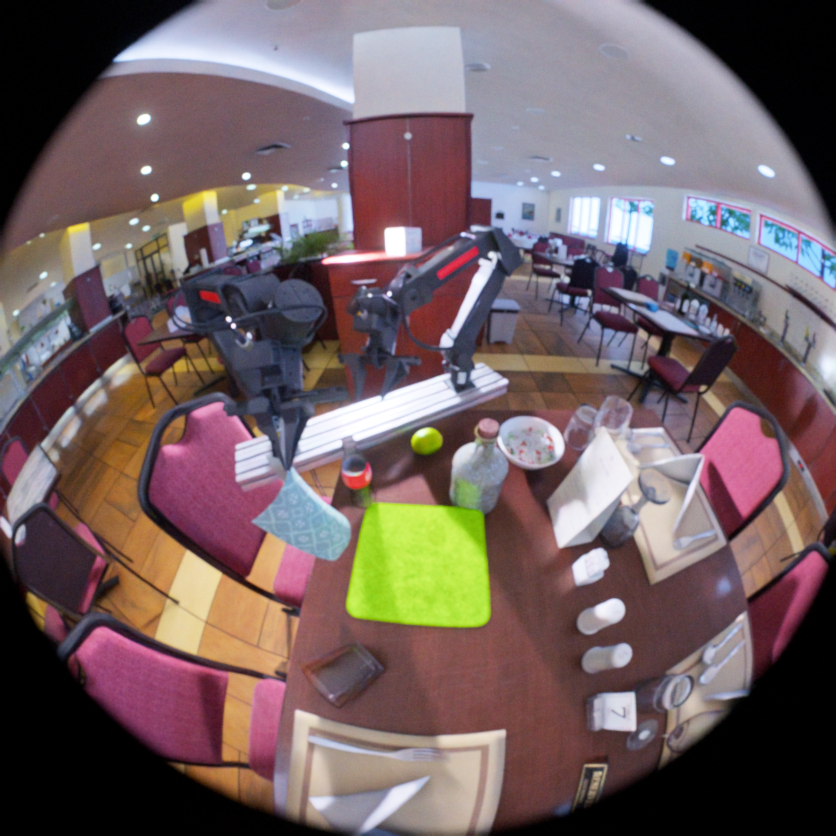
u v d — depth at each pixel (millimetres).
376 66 873
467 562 406
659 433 599
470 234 532
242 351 237
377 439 634
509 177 7042
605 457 352
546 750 103
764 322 1474
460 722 179
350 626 315
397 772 98
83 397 1976
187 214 4197
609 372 2262
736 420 484
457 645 290
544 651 260
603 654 197
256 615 782
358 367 526
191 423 495
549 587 350
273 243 7322
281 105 1350
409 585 376
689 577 271
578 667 220
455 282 1336
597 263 2591
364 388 1766
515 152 4009
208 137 1390
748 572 474
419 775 93
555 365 2365
